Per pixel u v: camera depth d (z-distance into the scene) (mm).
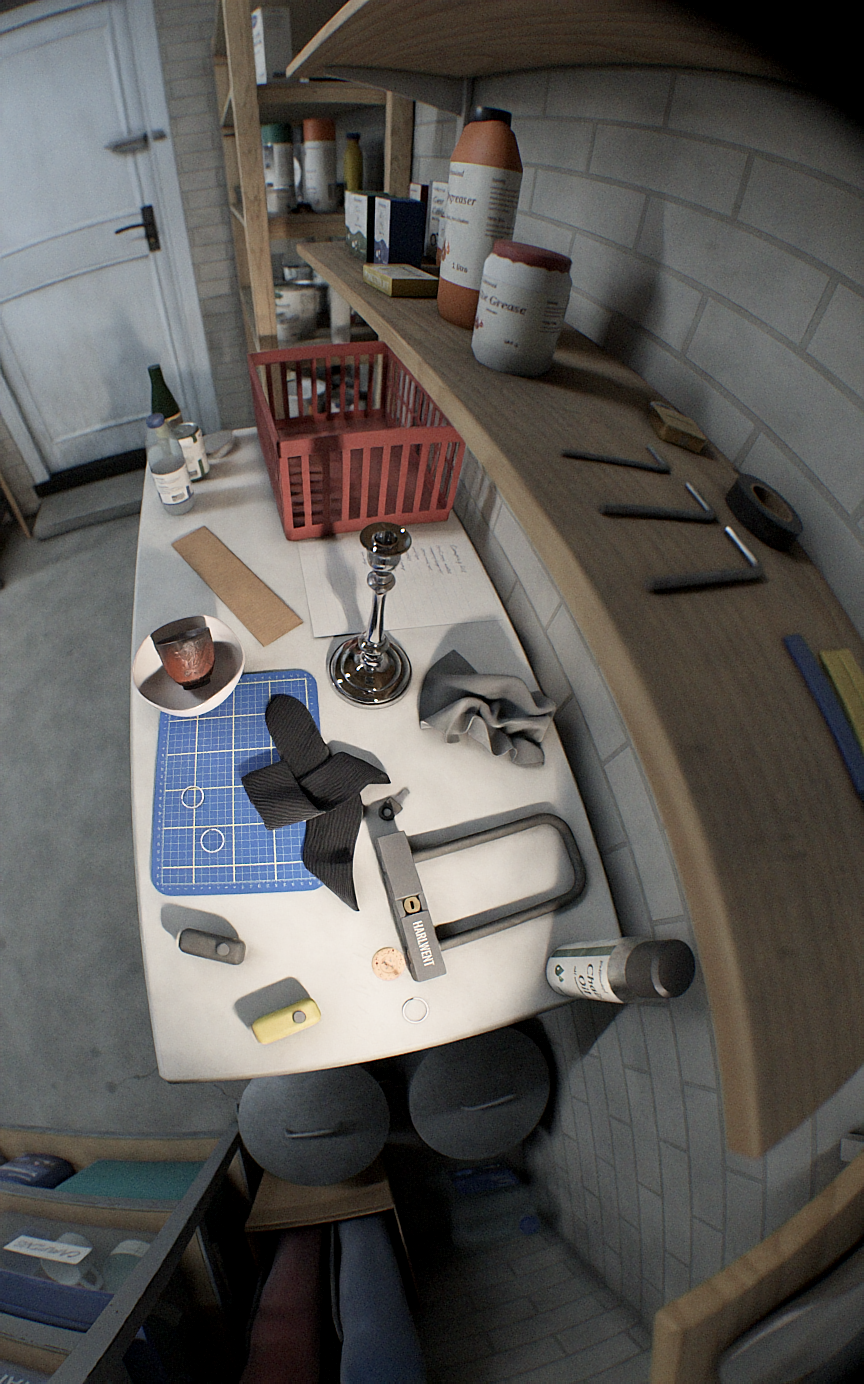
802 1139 201
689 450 256
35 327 1231
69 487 1933
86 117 535
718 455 259
